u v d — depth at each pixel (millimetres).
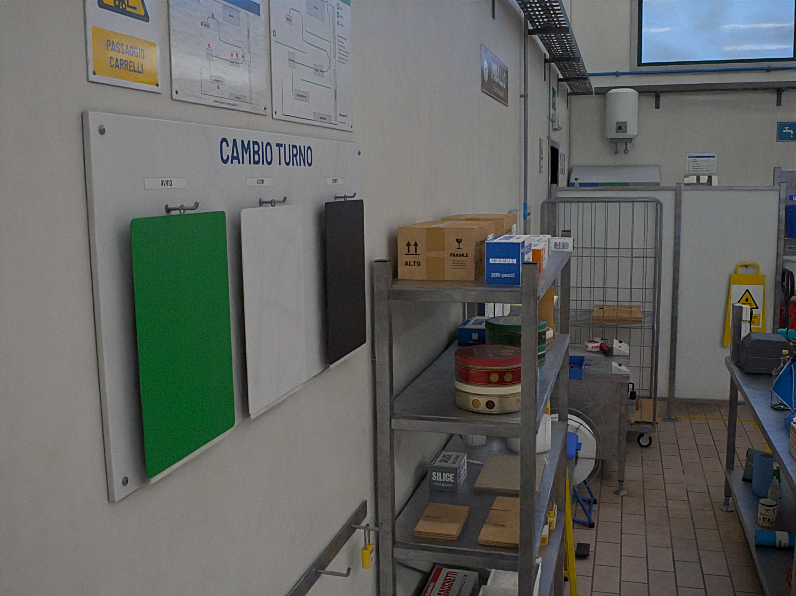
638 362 6021
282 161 1374
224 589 1229
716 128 8073
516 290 1832
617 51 8236
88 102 887
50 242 834
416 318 2347
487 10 3401
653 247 5872
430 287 1895
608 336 6057
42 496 829
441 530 2037
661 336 5946
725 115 8031
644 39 8218
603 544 3963
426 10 2371
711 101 8049
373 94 1895
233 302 1214
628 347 5131
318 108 1552
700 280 5811
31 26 794
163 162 1017
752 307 5681
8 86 767
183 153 1063
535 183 5378
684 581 3567
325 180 1574
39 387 823
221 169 1166
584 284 6052
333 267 1562
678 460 5128
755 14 7884
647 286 5923
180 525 1100
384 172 1998
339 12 1649
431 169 2481
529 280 1791
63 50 842
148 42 991
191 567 1131
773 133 7927
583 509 4163
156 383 973
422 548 1979
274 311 1302
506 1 3929
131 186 952
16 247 786
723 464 5033
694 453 5251
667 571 3665
